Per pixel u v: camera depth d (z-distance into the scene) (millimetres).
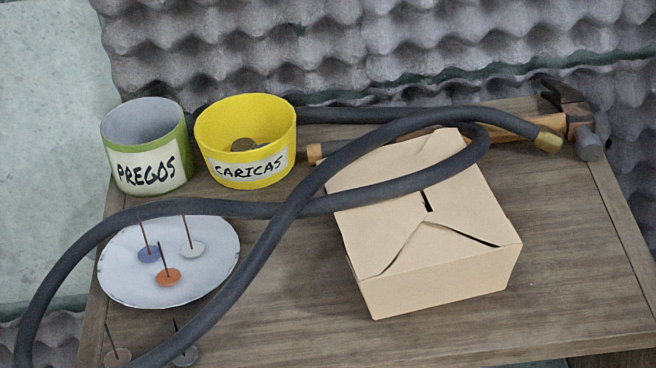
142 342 885
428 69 1115
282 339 869
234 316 898
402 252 847
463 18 1084
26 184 1228
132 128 1087
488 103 1112
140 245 981
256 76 1135
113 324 907
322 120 1110
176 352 823
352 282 915
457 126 1016
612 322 842
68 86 1142
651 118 1185
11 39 1100
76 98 1153
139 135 1096
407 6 1090
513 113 1092
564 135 1051
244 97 1083
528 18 1080
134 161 1015
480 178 910
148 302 910
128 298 916
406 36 1096
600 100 1145
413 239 858
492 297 880
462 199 886
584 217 948
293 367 843
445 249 844
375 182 914
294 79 1139
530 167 1016
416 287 851
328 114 1105
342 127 1108
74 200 1248
